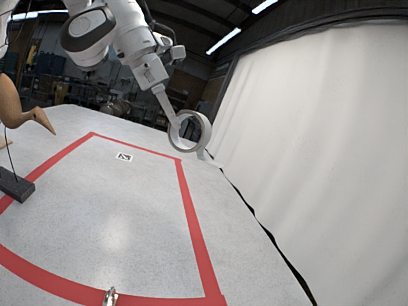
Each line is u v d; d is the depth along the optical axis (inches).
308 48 19.32
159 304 7.47
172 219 16.62
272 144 25.29
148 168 25.63
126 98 222.91
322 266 10.87
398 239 3.67
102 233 11.15
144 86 10.93
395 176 6.00
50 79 76.49
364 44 8.40
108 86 191.91
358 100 10.92
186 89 234.46
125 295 7.21
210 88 207.73
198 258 12.67
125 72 206.96
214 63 225.13
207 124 12.58
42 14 118.32
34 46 34.19
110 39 8.91
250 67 39.58
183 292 8.96
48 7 116.02
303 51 20.43
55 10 92.34
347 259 8.34
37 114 5.49
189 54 213.00
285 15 76.66
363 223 8.42
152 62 10.27
